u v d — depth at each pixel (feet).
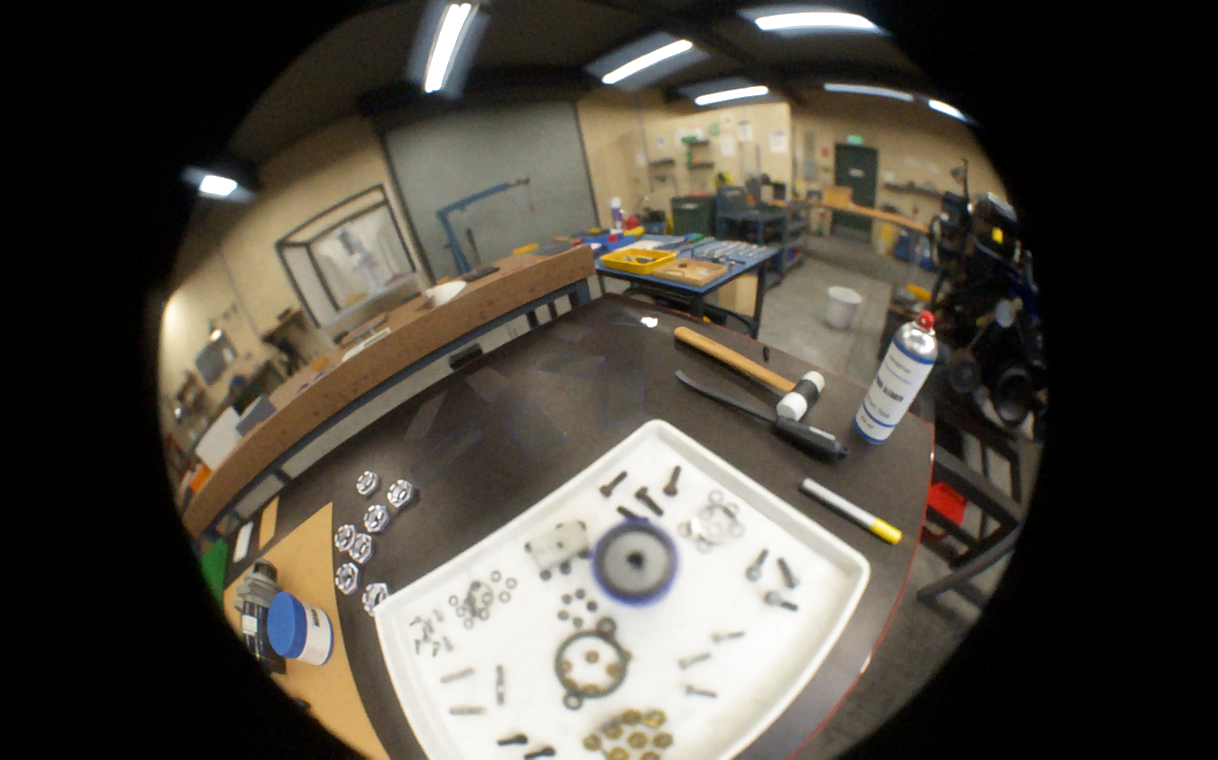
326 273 6.690
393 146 6.938
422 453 1.420
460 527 1.022
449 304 2.003
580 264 2.613
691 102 14.286
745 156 8.825
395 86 4.868
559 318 2.497
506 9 3.106
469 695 0.462
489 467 1.275
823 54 4.216
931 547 1.610
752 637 0.531
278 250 3.757
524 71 7.323
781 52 5.407
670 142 11.064
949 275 1.698
